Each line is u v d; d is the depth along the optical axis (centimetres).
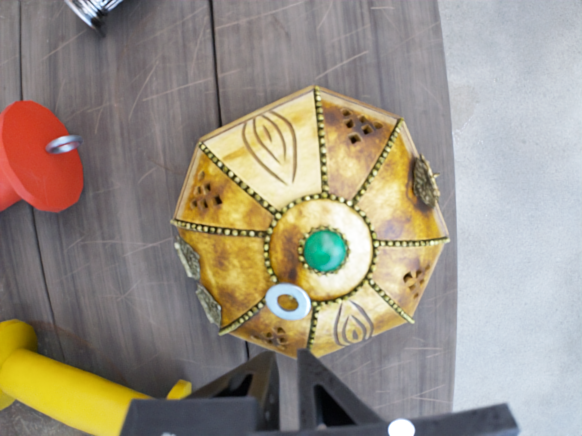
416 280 16.7
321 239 14.4
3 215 22.2
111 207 22.0
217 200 21.5
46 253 22.5
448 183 21.4
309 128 15.6
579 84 101.2
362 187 15.2
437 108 20.9
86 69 20.9
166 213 22.0
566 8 98.0
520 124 103.5
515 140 104.2
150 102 21.1
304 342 16.7
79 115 21.3
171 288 22.6
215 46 20.8
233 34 20.6
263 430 7.9
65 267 22.6
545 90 101.9
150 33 20.6
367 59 20.6
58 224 22.2
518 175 105.6
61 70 20.9
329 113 16.0
